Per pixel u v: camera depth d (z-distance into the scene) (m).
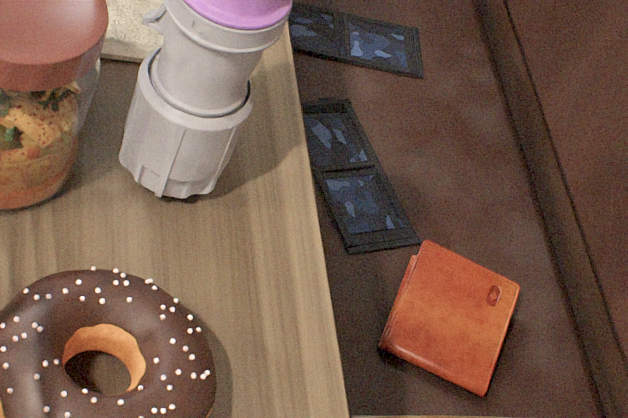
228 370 0.573
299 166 0.672
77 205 0.606
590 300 1.035
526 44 1.110
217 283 0.603
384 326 0.965
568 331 1.026
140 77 0.577
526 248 1.072
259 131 0.679
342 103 1.108
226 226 0.628
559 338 1.017
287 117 0.693
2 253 0.574
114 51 0.676
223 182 0.646
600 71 0.985
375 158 1.078
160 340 0.524
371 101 1.128
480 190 1.100
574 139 1.014
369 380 0.927
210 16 0.517
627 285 0.921
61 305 0.516
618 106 0.955
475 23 1.256
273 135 0.681
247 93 0.594
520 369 0.982
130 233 0.605
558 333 1.021
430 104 1.153
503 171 1.126
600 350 1.013
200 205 0.631
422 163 1.098
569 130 1.023
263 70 0.712
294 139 0.684
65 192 0.608
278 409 0.568
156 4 0.711
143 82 0.575
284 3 0.537
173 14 0.531
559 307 1.040
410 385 0.937
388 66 1.160
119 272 0.547
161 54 0.567
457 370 0.939
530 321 1.019
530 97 1.169
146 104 0.573
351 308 0.966
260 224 0.636
